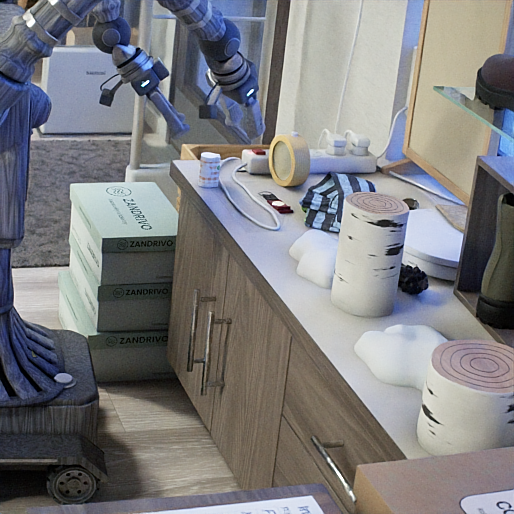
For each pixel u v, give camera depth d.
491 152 2.378
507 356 1.688
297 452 2.062
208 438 2.641
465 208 2.375
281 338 2.116
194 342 2.453
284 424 2.114
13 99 1.937
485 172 2.054
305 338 1.954
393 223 1.966
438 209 2.376
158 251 2.733
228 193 2.454
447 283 2.180
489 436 1.611
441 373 1.625
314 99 3.134
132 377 2.829
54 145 4.210
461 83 2.468
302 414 2.037
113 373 2.810
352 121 2.927
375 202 2.004
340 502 1.902
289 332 2.016
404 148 2.710
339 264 2.024
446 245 2.213
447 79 2.523
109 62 4.282
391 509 1.319
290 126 3.290
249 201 2.443
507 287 1.977
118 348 2.789
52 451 2.281
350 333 1.963
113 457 2.534
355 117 2.910
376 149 2.811
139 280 2.746
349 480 1.868
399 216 1.966
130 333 2.780
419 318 2.038
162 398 2.774
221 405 2.425
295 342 2.057
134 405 2.733
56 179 3.930
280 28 3.339
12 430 2.319
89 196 2.884
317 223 2.343
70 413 2.329
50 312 3.098
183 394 2.800
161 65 2.397
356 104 2.902
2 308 2.253
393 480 1.371
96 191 2.916
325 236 2.209
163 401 2.762
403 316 2.039
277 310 2.063
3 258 2.227
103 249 2.685
